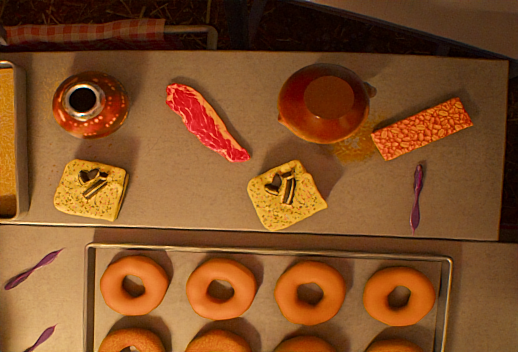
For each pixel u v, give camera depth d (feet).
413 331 2.889
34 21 5.933
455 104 2.692
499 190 2.760
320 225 2.896
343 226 2.882
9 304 3.153
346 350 2.944
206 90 2.882
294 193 2.755
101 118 2.719
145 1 5.768
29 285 3.125
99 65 2.932
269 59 2.824
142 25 3.002
